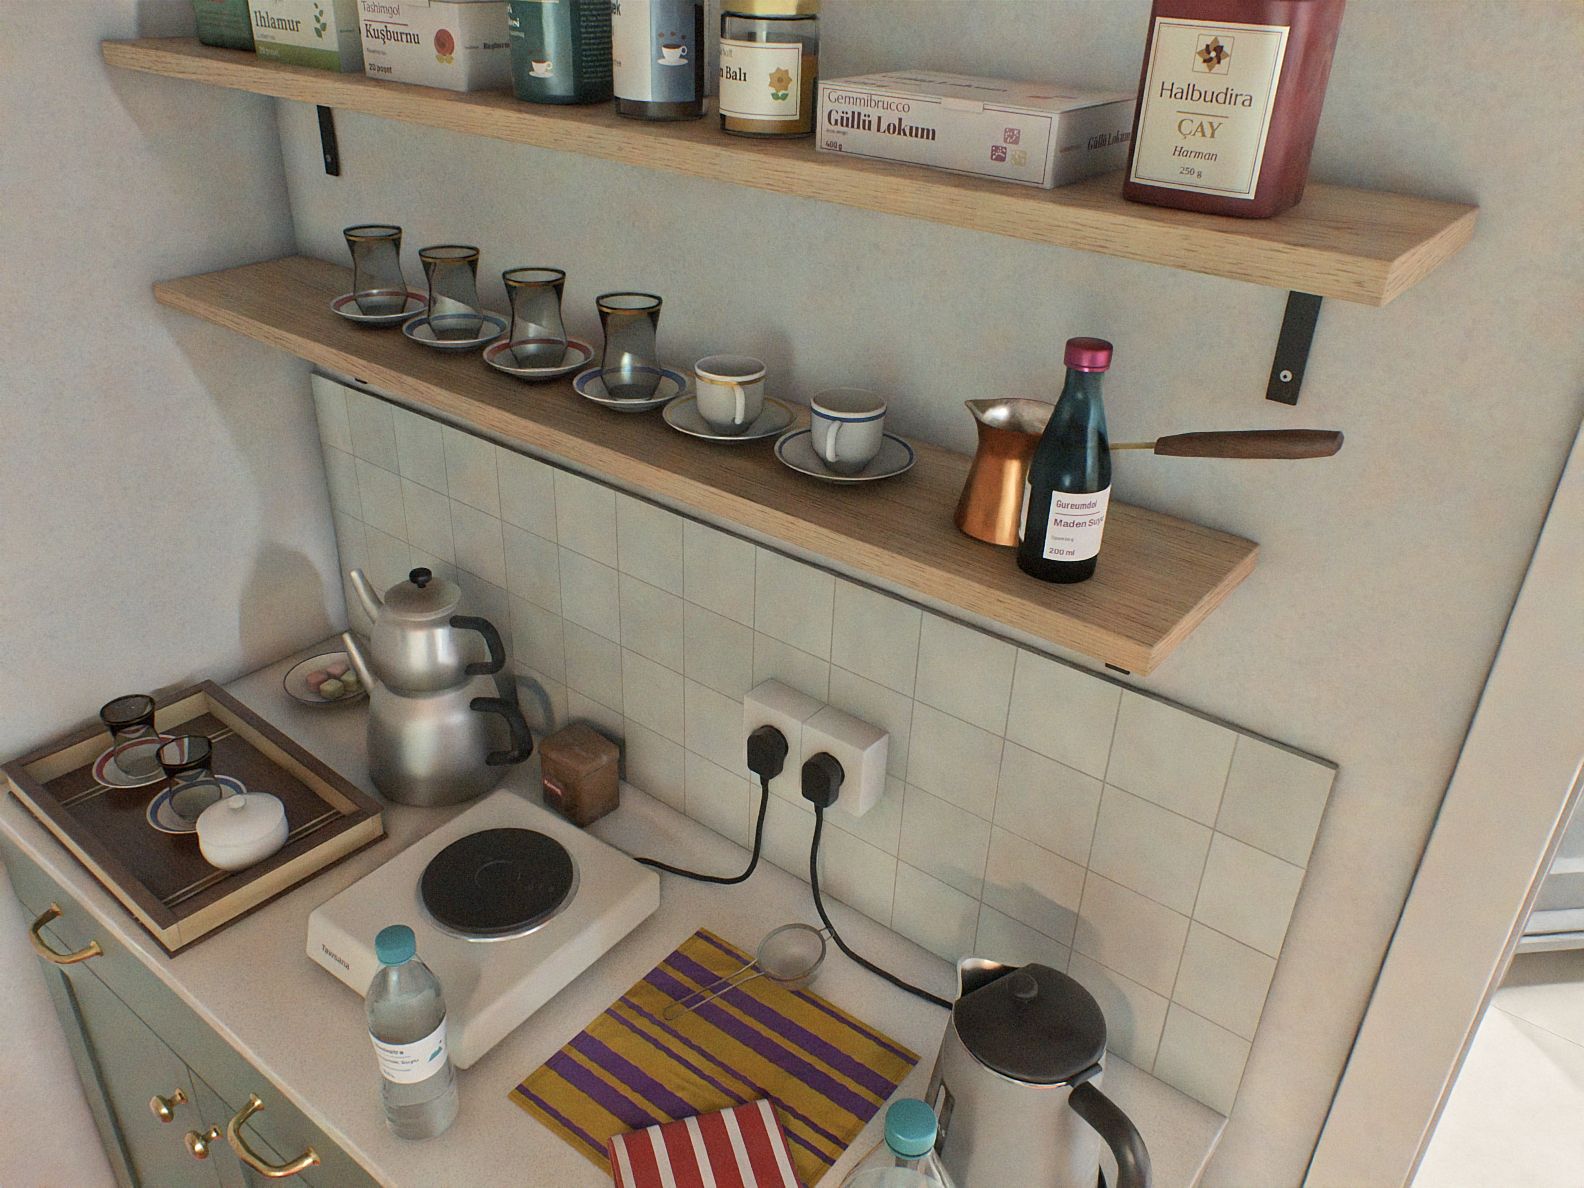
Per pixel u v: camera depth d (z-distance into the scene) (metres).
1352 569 0.895
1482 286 0.779
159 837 1.418
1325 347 0.851
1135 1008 1.160
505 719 1.543
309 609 1.786
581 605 1.470
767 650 1.296
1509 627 0.830
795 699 1.274
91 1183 1.806
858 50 0.990
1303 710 0.958
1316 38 0.662
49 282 1.370
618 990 1.249
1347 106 0.789
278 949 1.282
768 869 1.415
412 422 1.551
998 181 0.776
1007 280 0.982
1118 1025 1.181
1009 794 1.161
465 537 1.571
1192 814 1.042
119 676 1.586
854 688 1.237
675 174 1.154
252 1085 1.221
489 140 1.294
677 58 0.924
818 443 0.992
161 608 1.602
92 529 1.497
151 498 1.543
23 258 1.341
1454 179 0.767
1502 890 0.898
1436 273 0.792
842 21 0.989
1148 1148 1.108
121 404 1.476
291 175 1.540
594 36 0.991
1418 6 0.746
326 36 1.138
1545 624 0.815
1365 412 0.850
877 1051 1.192
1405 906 0.951
